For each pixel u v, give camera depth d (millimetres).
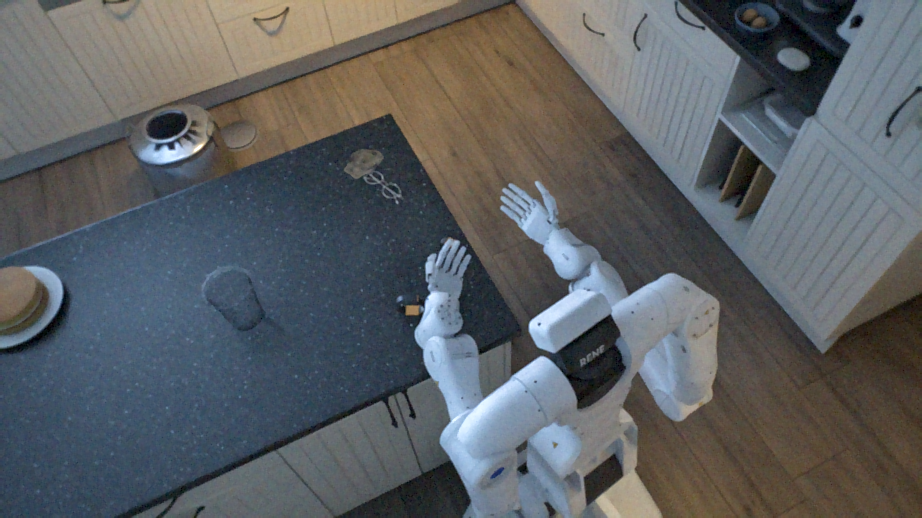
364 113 3376
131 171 3238
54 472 1512
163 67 3106
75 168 3266
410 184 1921
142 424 1564
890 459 2327
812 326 2434
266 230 1856
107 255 1836
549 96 3378
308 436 1618
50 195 3179
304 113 3397
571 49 3271
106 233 1878
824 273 2266
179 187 2965
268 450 1533
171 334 1691
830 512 2243
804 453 2353
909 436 2367
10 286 1701
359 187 1924
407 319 1682
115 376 1635
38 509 1468
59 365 1659
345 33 3402
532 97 3380
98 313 1736
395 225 1844
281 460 1653
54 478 1504
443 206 1872
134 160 3276
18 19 2681
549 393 1095
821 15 2171
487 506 1188
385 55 3608
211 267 1797
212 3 2981
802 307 2443
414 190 1908
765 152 2326
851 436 2377
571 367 1098
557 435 1336
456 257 1661
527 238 2910
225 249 1827
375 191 1913
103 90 3061
